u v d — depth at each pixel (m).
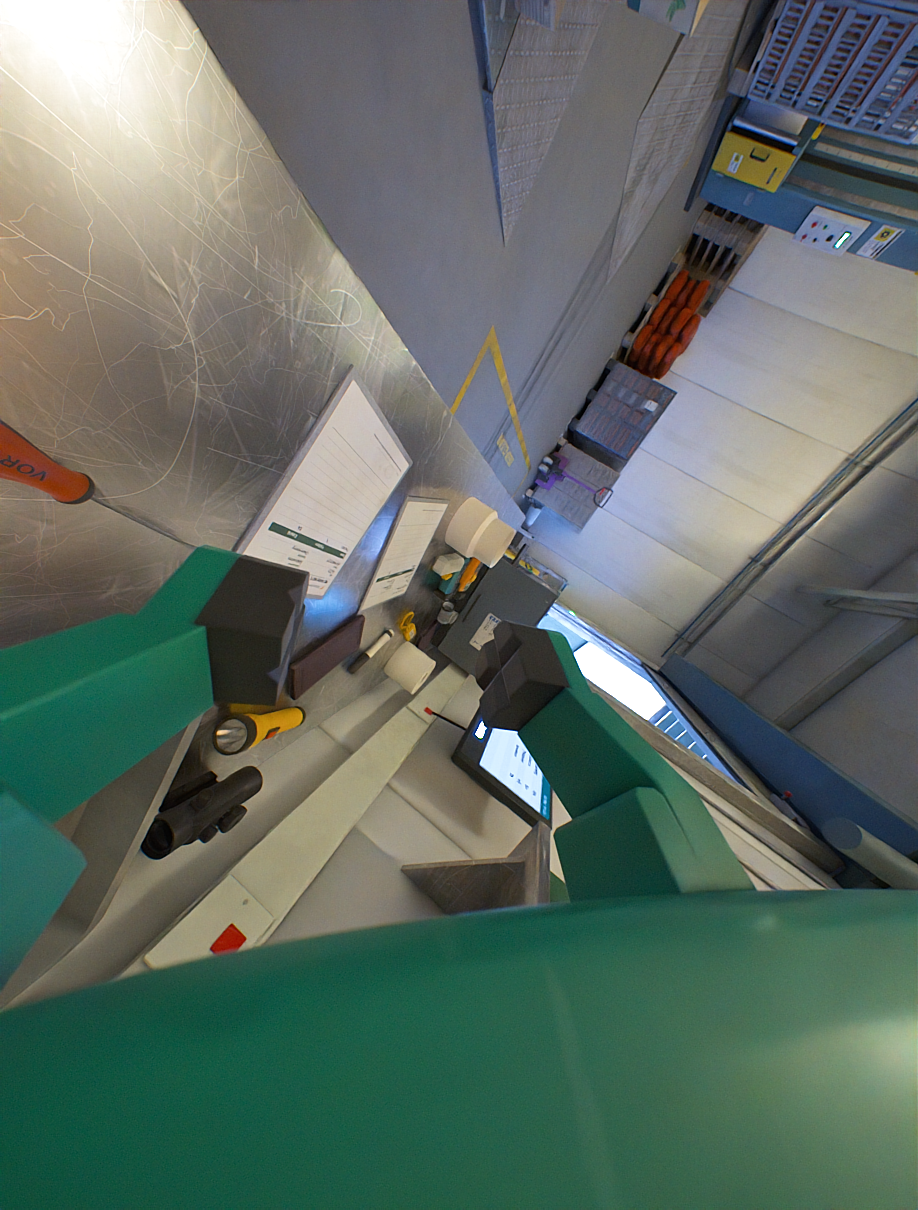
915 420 5.194
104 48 0.139
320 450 0.298
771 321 5.423
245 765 0.573
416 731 0.904
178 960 0.384
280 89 0.850
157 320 0.177
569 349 3.340
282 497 0.293
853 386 5.294
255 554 0.306
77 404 0.172
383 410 0.340
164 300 0.176
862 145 3.278
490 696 0.067
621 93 1.886
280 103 0.859
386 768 0.745
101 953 0.404
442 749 0.979
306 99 0.890
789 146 3.214
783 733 2.658
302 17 0.837
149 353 0.181
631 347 5.064
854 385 5.290
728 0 2.210
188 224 0.170
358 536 0.429
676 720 6.370
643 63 1.917
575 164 1.861
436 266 1.443
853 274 5.164
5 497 0.173
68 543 0.200
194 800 0.428
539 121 1.493
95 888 0.351
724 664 6.258
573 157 1.818
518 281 1.988
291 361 0.239
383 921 0.555
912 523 5.348
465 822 0.805
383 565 0.542
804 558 5.716
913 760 3.808
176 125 0.156
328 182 0.996
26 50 0.131
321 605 0.463
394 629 0.820
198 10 0.733
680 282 4.703
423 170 1.198
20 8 0.128
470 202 1.421
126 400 0.184
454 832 0.765
